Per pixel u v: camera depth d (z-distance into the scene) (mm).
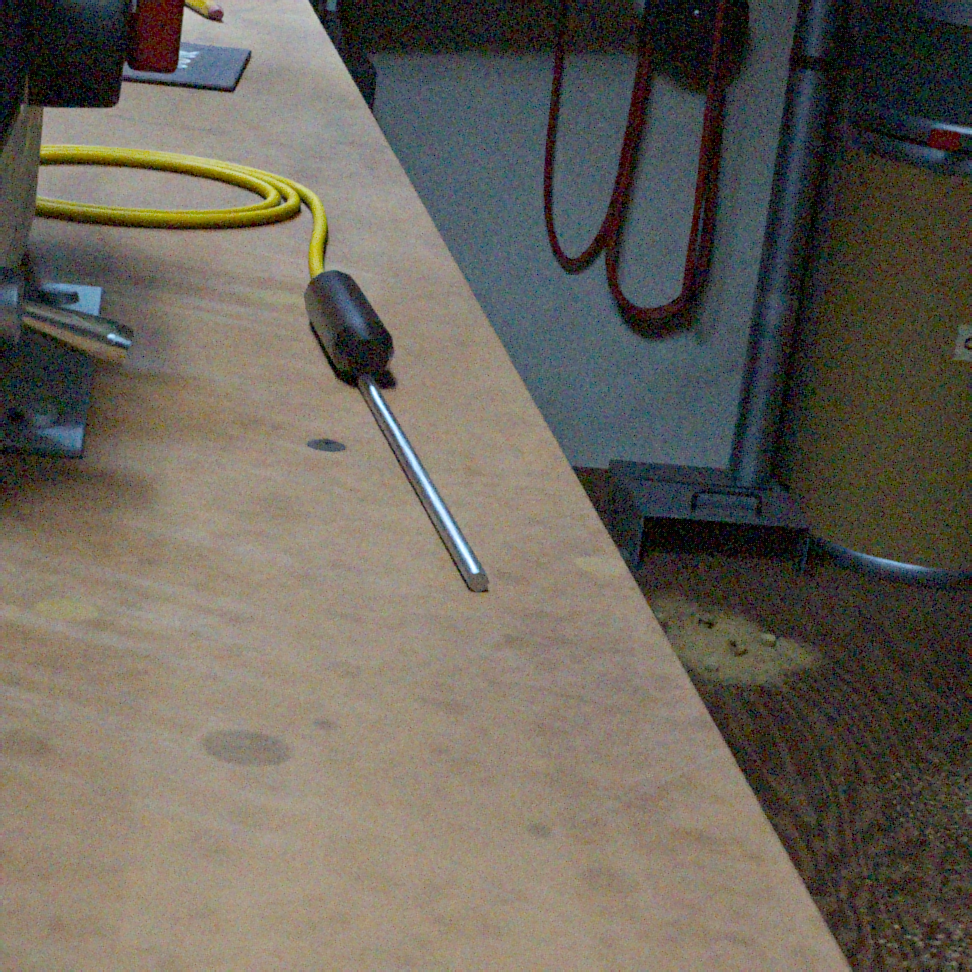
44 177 613
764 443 3336
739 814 273
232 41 967
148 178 630
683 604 3052
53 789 256
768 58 3470
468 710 294
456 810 265
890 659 2949
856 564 3275
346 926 234
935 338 3158
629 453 3632
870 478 3242
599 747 288
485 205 3481
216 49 913
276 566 338
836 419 3274
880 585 3239
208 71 845
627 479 3302
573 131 3464
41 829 246
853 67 3210
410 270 553
